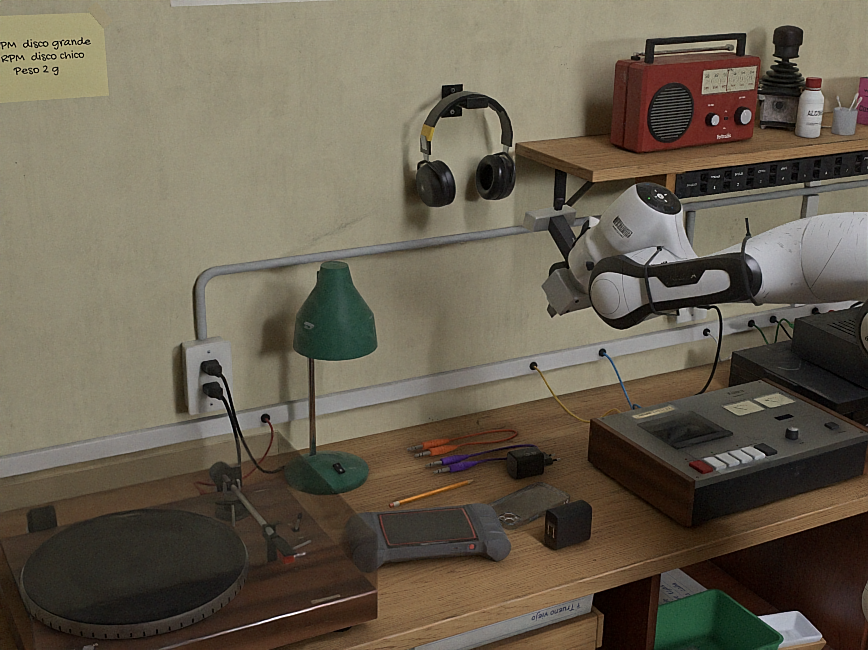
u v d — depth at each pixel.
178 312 1.983
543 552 1.856
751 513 1.980
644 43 2.250
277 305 2.064
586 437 2.236
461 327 2.257
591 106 2.239
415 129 2.082
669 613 2.257
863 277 1.455
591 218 1.858
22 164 1.794
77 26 1.769
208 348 1.985
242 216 1.983
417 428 2.260
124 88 1.829
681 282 1.581
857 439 2.059
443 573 1.796
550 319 2.349
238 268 1.990
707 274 1.557
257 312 2.050
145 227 1.912
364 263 2.118
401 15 2.004
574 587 1.781
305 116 1.980
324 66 1.969
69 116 1.804
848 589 2.240
